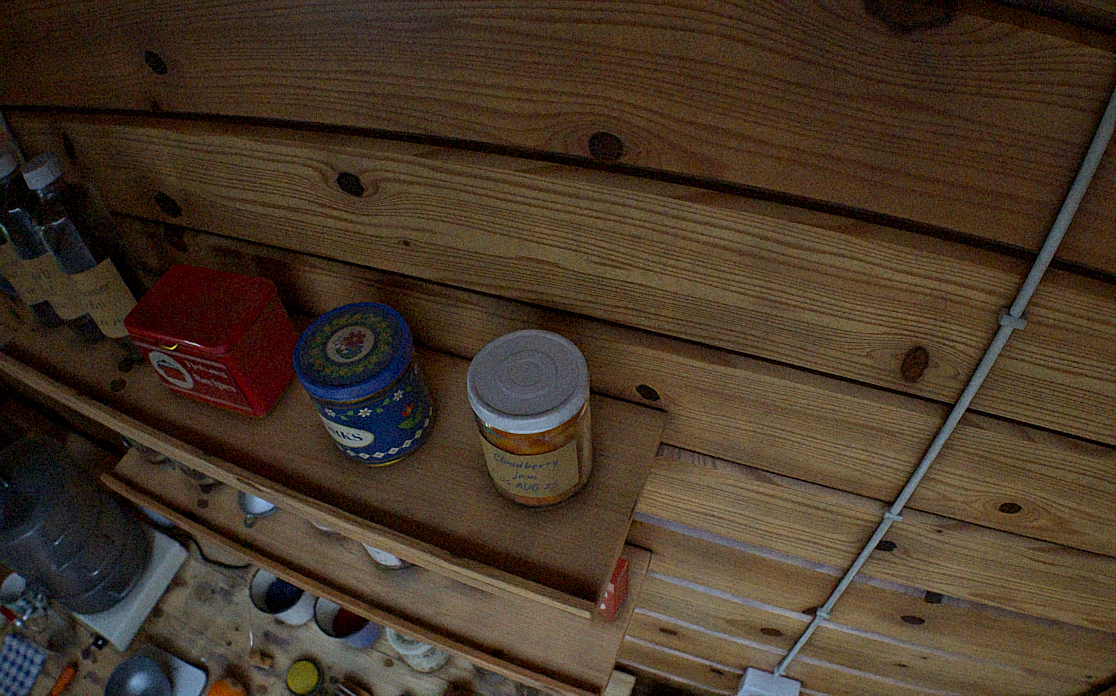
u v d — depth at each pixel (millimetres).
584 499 503
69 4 450
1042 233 323
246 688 1110
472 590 732
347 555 765
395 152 457
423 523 494
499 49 369
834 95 319
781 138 348
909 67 293
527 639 692
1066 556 506
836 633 761
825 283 406
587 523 489
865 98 313
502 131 412
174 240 656
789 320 439
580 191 425
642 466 520
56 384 592
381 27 383
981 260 353
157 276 717
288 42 414
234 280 553
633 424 547
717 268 430
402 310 593
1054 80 265
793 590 715
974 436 449
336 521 488
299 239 571
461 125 419
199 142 523
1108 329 343
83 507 1024
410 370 493
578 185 422
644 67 347
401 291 573
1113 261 314
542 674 665
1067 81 263
